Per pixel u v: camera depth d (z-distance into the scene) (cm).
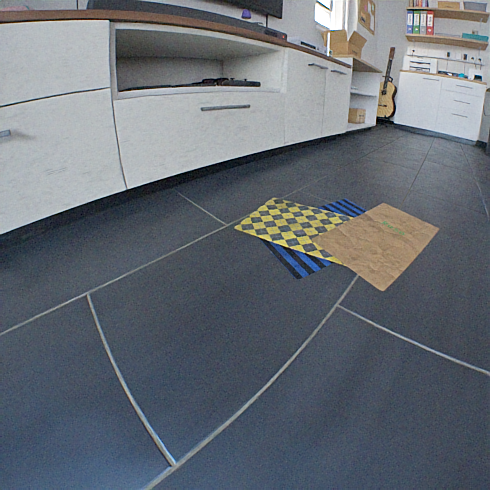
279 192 70.1
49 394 12.5
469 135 201.0
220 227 50.9
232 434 14.8
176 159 62.9
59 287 27.3
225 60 107.2
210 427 15.1
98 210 52.3
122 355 20.6
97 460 8.9
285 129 99.1
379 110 270.7
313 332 27.6
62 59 30.8
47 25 25.3
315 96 110.1
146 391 17.3
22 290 23.7
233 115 74.8
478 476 7.7
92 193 45.3
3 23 18.5
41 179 34.2
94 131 42.1
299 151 118.4
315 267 39.9
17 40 21.8
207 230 49.5
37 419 9.6
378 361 22.8
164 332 25.4
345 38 144.4
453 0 183.1
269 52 88.7
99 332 22.6
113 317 25.5
